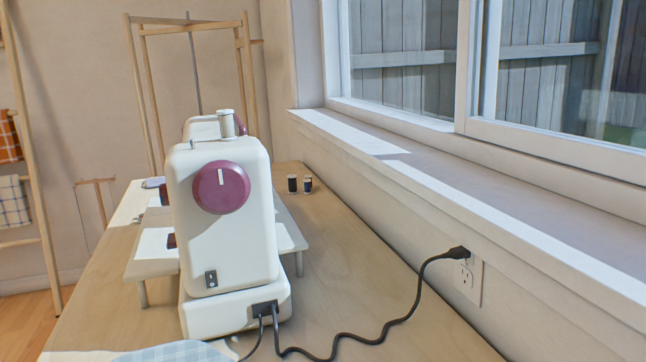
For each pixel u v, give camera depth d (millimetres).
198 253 569
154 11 2072
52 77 2014
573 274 393
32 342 1816
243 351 597
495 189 615
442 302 687
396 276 773
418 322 640
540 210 530
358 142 978
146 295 708
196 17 2136
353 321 650
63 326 675
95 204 2224
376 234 999
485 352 571
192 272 575
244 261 593
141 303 707
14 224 1942
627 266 391
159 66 2143
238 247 585
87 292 772
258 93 2331
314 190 1280
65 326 674
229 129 602
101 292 769
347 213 1085
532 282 494
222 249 578
